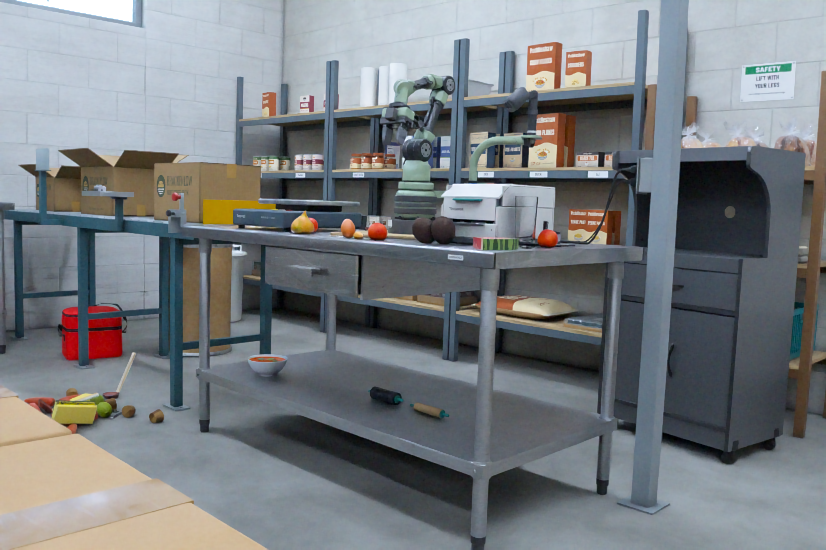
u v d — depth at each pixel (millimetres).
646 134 3523
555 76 4061
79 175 4422
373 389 2549
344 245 2213
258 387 2665
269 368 2803
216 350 4385
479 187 2146
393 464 2655
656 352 2272
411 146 2489
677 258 2880
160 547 391
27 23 4799
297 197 6173
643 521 2224
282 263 2464
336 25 5741
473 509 1970
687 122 3811
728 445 2719
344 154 5742
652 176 2256
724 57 3708
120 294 5424
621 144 4128
